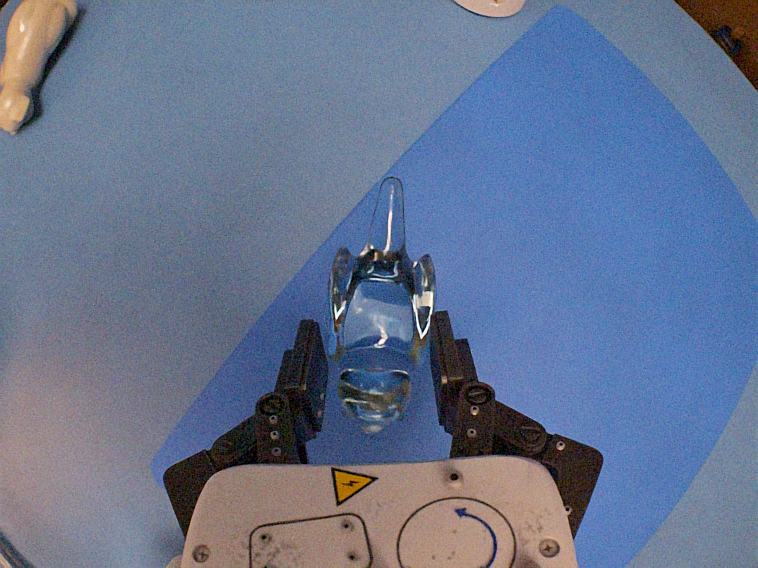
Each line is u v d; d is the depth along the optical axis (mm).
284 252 227
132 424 214
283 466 93
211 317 222
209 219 226
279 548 70
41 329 213
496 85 237
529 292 229
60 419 210
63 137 223
